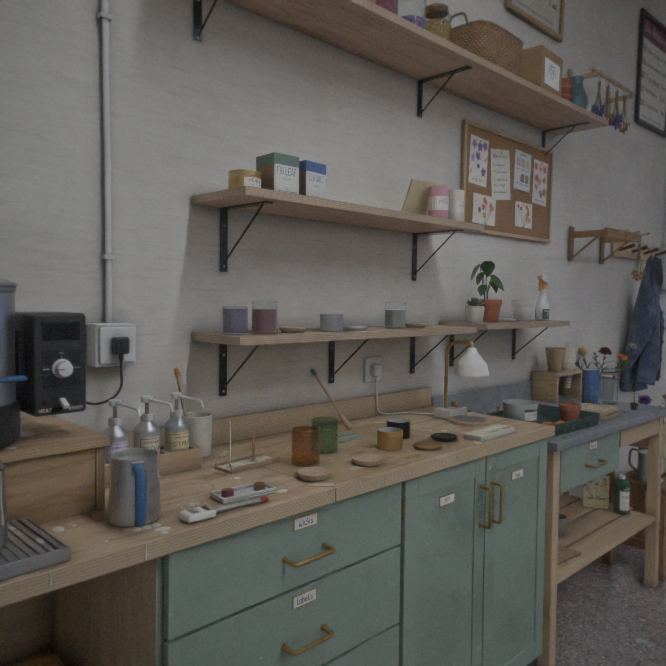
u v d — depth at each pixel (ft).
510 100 8.197
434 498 5.357
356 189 6.855
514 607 6.400
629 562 10.127
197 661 3.756
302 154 6.289
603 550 7.942
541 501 6.677
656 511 9.209
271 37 5.954
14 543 3.221
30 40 4.482
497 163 8.729
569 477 7.157
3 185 4.398
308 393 6.499
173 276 5.343
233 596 3.917
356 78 6.774
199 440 5.138
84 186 4.785
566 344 10.567
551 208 9.855
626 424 8.105
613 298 11.823
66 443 3.724
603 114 10.254
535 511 6.628
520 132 9.197
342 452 5.420
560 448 6.839
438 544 5.428
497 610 6.168
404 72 7.225
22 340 3.770
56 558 3.131
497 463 6.020
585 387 9.266
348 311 6.858
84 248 4.806
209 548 3.774
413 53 6.669
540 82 7.932
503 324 7.759
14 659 4.572
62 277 4.702
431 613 5.400
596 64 10.809
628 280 12.278
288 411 6.232
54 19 4.589
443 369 8.148
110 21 4.874
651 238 13.002
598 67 10.869
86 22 4.747
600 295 11.415
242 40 5.727
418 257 7.673
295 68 6.175
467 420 6.743
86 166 4.789
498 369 9.095
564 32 9.960
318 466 4.962
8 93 4.397
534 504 6.606
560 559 7.553
